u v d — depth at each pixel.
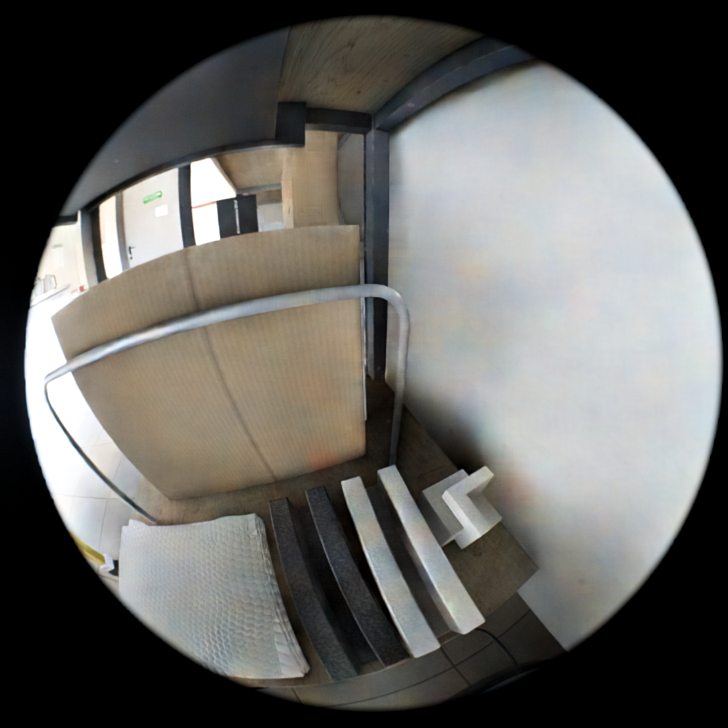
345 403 0.308
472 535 0.196
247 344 0.210
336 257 0.206
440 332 0.386
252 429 0.263
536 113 0.092
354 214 0.623
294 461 0.326
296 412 0.280
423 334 0.439
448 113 0.189
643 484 0.086
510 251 0.215
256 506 0.288
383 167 0.341
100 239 0.166
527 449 0.246
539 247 0.179
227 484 0.292
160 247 1.574
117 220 1.004
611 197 0.082
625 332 0.114
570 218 0.133
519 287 0.219
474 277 0.281
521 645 0.113
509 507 0.280
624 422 0.120
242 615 0.112
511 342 0.250
